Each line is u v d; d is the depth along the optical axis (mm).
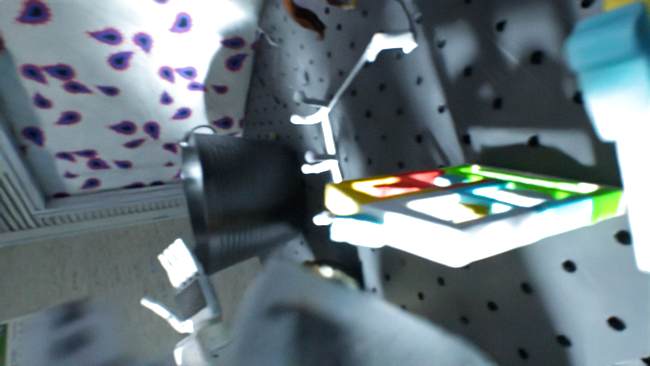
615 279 279
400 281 525
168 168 1229
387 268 550
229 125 1145
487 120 360
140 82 912
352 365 70
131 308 1333
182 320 675
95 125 968
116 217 1447
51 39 755
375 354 80
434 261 456
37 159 989
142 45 839
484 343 402
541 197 255
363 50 529
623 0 101
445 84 402
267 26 856
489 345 396
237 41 911
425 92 430
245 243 726
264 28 876
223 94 1051
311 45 672
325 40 623
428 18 410
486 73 354
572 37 95
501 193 273
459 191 267
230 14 878
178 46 875
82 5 741
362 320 97
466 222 193
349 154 604
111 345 63
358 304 108
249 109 1077
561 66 293
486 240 194
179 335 1323
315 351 69
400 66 463
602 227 282
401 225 211
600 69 94
